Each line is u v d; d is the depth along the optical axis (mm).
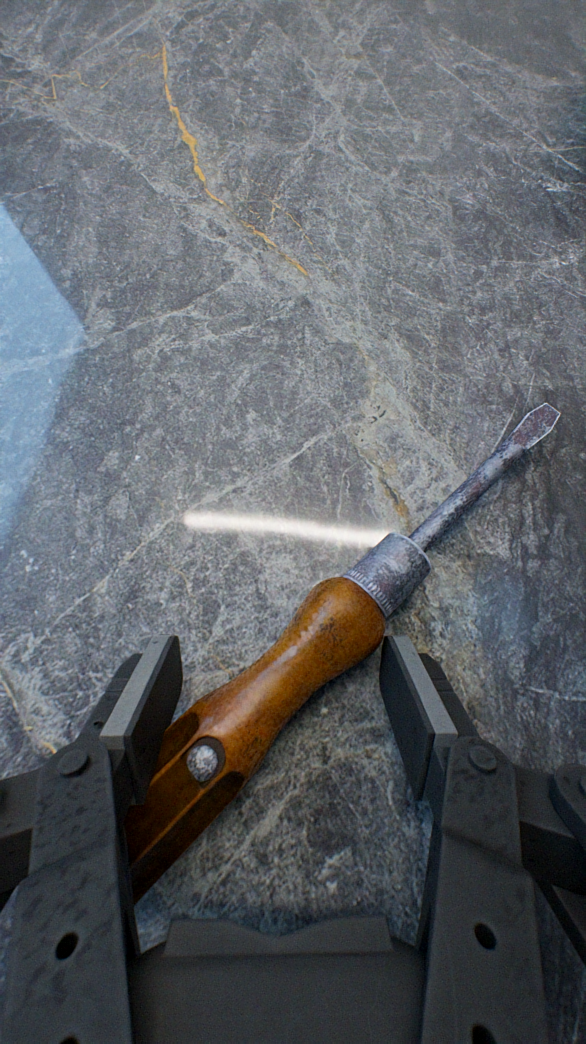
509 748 119
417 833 110
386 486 150
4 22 276
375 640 108
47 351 170
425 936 58
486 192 219
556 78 268
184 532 141
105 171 217
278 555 139
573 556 142
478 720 121
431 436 159
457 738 78
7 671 123
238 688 104
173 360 170
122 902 52
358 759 117
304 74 261
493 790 68
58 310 178
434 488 150
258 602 133
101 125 233
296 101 248
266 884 105
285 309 183
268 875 106
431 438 159
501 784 69
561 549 143
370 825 111
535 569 140
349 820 111
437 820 79
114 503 145
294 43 276
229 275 190
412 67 268
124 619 130
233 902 104
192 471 150
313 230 203
